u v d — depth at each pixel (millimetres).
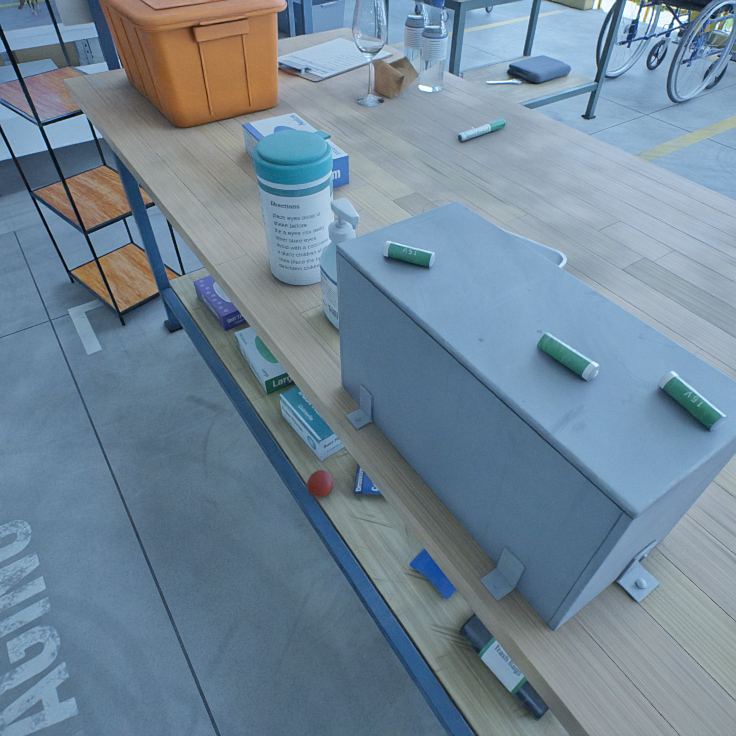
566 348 422
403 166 1119
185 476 1602
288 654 1269
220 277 863
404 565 1228
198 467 1624
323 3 4689
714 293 832
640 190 1054
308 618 1325
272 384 1564
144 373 1891
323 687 1221
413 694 1213
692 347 749
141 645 1281
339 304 599
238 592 1368
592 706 450
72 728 1165
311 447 1434
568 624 495
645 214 992
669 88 3442
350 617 1327
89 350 1968
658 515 403
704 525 564
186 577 1394
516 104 1353
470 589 520
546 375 422
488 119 1288
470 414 460
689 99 3650
